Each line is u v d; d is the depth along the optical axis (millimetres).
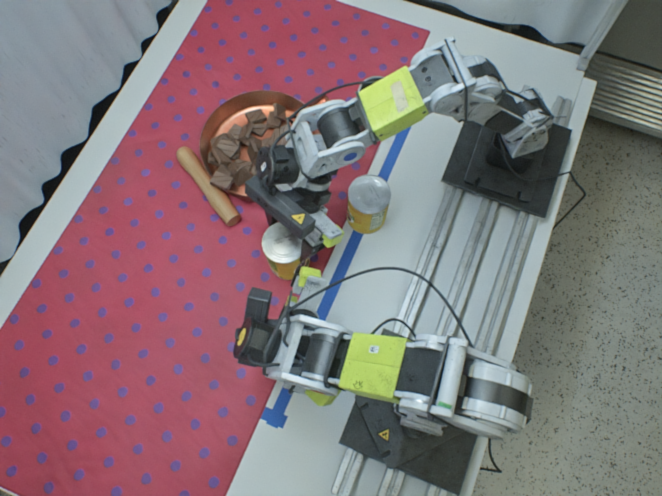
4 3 846
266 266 1025
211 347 974
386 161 1098
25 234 1298
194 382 953
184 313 996
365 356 618
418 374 567
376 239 1042
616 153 1929
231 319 991
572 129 1123
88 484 899
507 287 976
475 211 1060
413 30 1208
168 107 1146
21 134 966
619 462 1585
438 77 723
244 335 709
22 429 930
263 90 1104
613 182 1891
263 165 794
